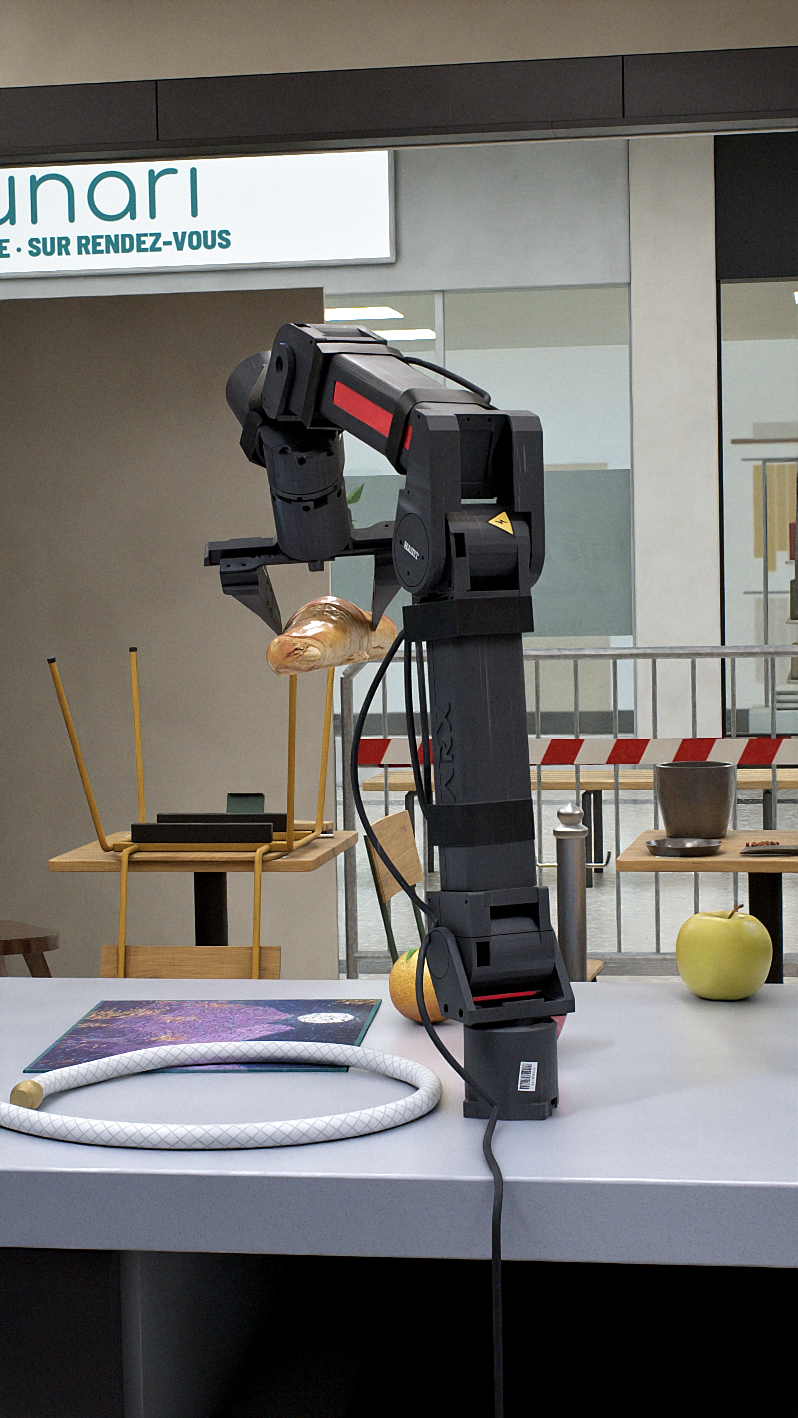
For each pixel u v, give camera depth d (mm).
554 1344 1912
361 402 1771
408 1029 1976
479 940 1653
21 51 6495
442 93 6322
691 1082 1758
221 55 6409
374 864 5662
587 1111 1673
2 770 7870
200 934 5919
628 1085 1752
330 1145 1590
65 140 6489
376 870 5662
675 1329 1909
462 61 6309
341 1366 1888
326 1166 1535
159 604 7756
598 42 6251
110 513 7764
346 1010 2053
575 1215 1494
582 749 7587
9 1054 1908
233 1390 1830
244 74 6402
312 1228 1521
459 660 1665
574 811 4460
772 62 6184
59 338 7759
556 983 1683
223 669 7734
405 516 1683
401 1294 2070
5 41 6500
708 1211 1481
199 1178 1531
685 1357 1880
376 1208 1514
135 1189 1538
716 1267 2103
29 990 2193
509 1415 1761
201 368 7691
